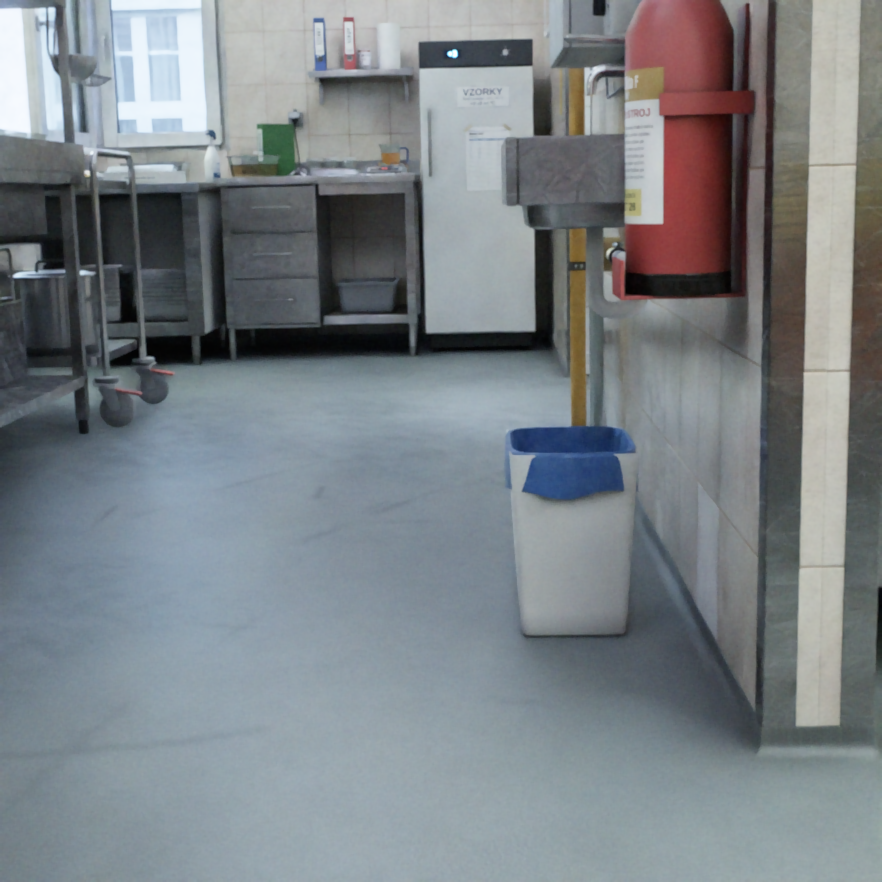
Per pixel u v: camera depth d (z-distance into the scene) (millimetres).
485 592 2733
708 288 1938
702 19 1875
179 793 1842
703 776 1856
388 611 2624
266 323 6721
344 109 7240
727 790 1811
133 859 1660
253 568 2951
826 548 1866
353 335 7449
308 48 7189
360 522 3343
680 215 1915
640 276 1958
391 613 2611
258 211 6626
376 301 6856
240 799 1819
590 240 2459
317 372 6207
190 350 7236
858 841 1662
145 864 1647
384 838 1699
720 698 2135
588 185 2268
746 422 1991
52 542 3219
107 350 4791
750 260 1937
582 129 4075
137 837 1718
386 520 3357
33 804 1819
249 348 7264
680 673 2251
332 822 1746
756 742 1935
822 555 1868
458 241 6724
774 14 1746
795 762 1893
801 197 1782
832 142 1771
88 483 3883
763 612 1885
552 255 6842
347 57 7040
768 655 1893
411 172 7242
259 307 6708
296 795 1827
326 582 2831
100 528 3345
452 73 6583
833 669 1896
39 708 2164
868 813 1735
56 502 3647
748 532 1988
